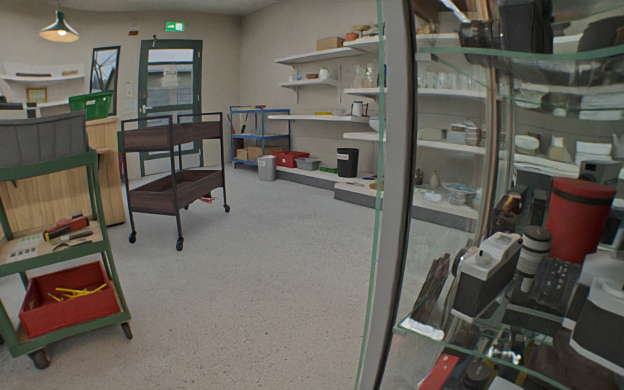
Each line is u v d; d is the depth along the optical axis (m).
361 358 0.336
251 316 1.313
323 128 4.036
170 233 2.236
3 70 2.543
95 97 1.990
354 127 3.688
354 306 1.391
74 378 0.745
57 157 0.753
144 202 1.932
